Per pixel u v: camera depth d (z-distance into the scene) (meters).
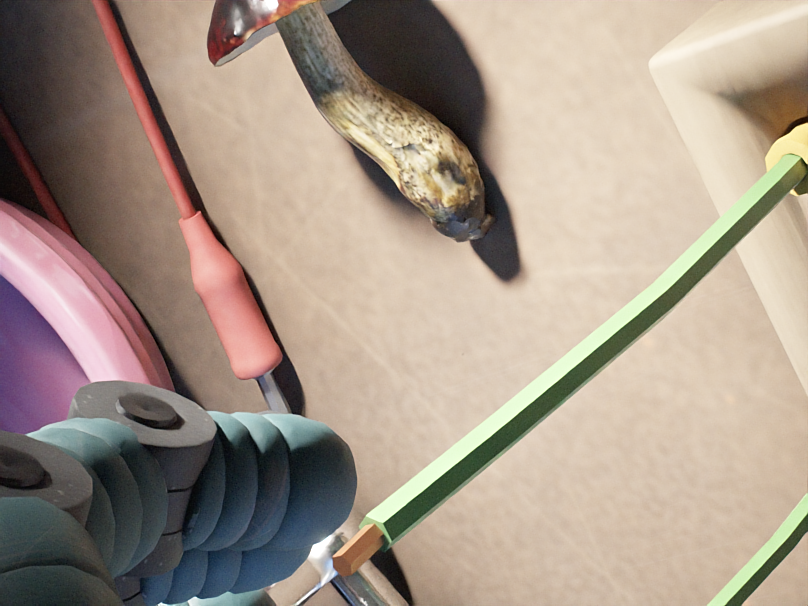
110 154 0.471
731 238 0.318
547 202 0.411
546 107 0.401
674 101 0.352
